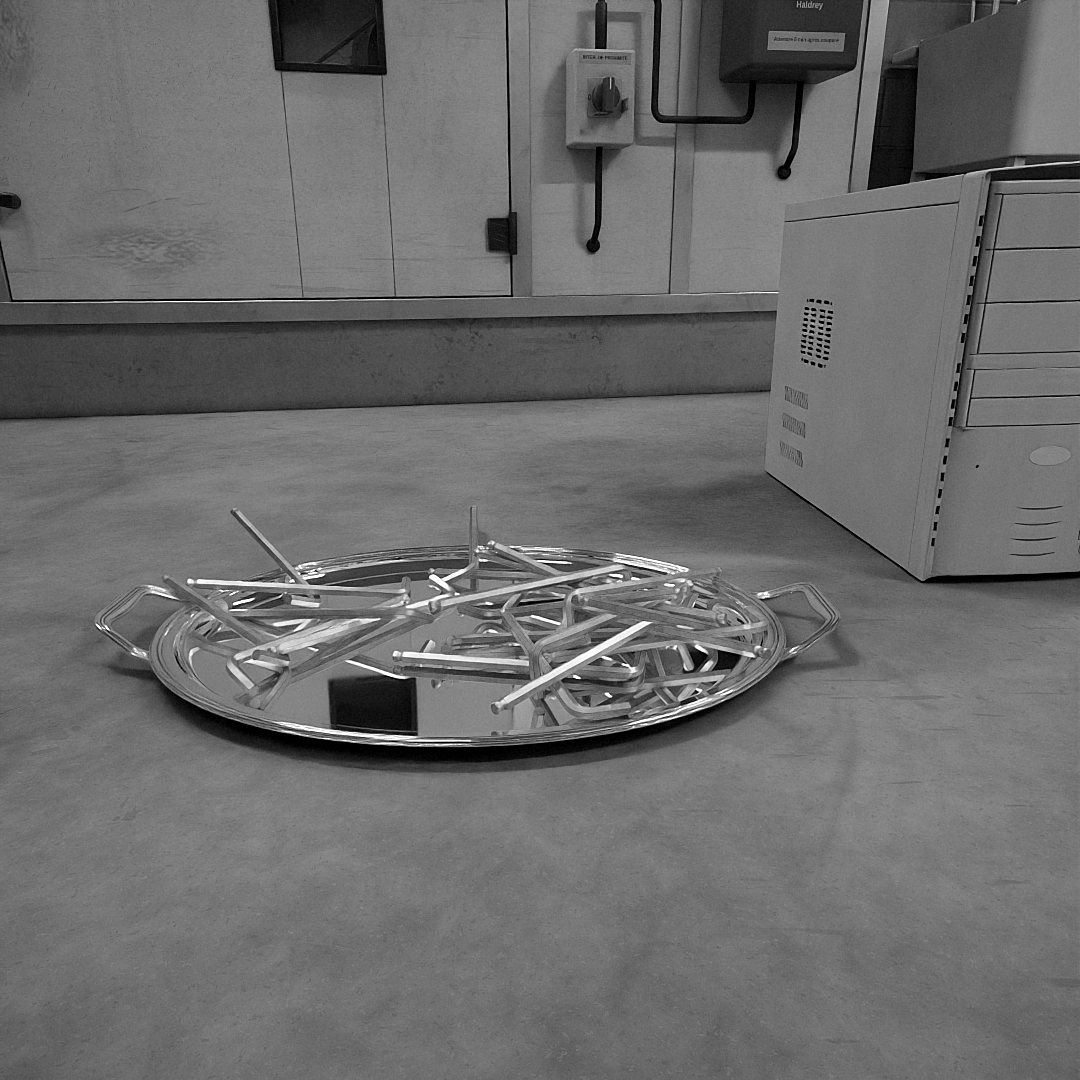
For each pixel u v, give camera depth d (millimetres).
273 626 731
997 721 581
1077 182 711
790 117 1784
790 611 759
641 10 1670
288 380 1768
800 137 1800
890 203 857
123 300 1685
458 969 383
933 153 2507
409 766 533
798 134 1752
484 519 1032
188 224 1631
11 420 1678
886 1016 360
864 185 1852
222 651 685
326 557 906
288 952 394
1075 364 758
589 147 1698
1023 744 554
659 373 1915
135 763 541
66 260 1611
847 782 515
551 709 596
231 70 1571
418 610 699
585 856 453
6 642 713
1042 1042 349
